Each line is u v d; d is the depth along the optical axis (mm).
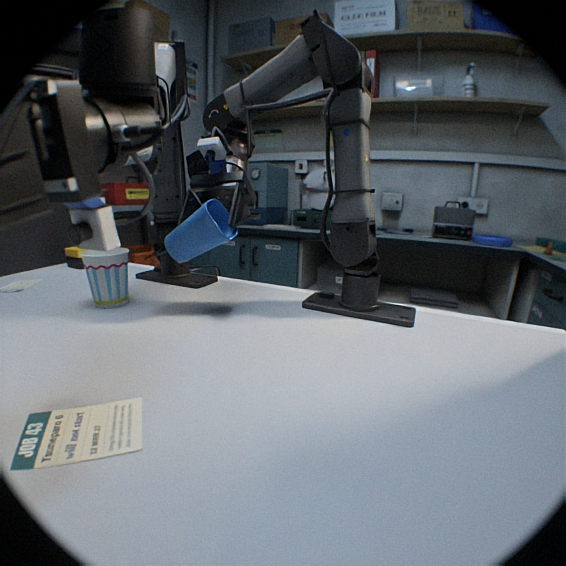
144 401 266
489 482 188
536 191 1517
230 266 1807
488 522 158
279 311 501
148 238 1858
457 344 398
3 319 420
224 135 537
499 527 153
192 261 1912
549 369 331
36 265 744
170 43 408
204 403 269
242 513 169
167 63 374
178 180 563
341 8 1465
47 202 159
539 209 1534
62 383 281
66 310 471
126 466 196
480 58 1437
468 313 1444
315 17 385
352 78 393
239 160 528
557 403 267
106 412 246
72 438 213
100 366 317
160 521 160
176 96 464
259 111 481
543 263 993
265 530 160
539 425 239
